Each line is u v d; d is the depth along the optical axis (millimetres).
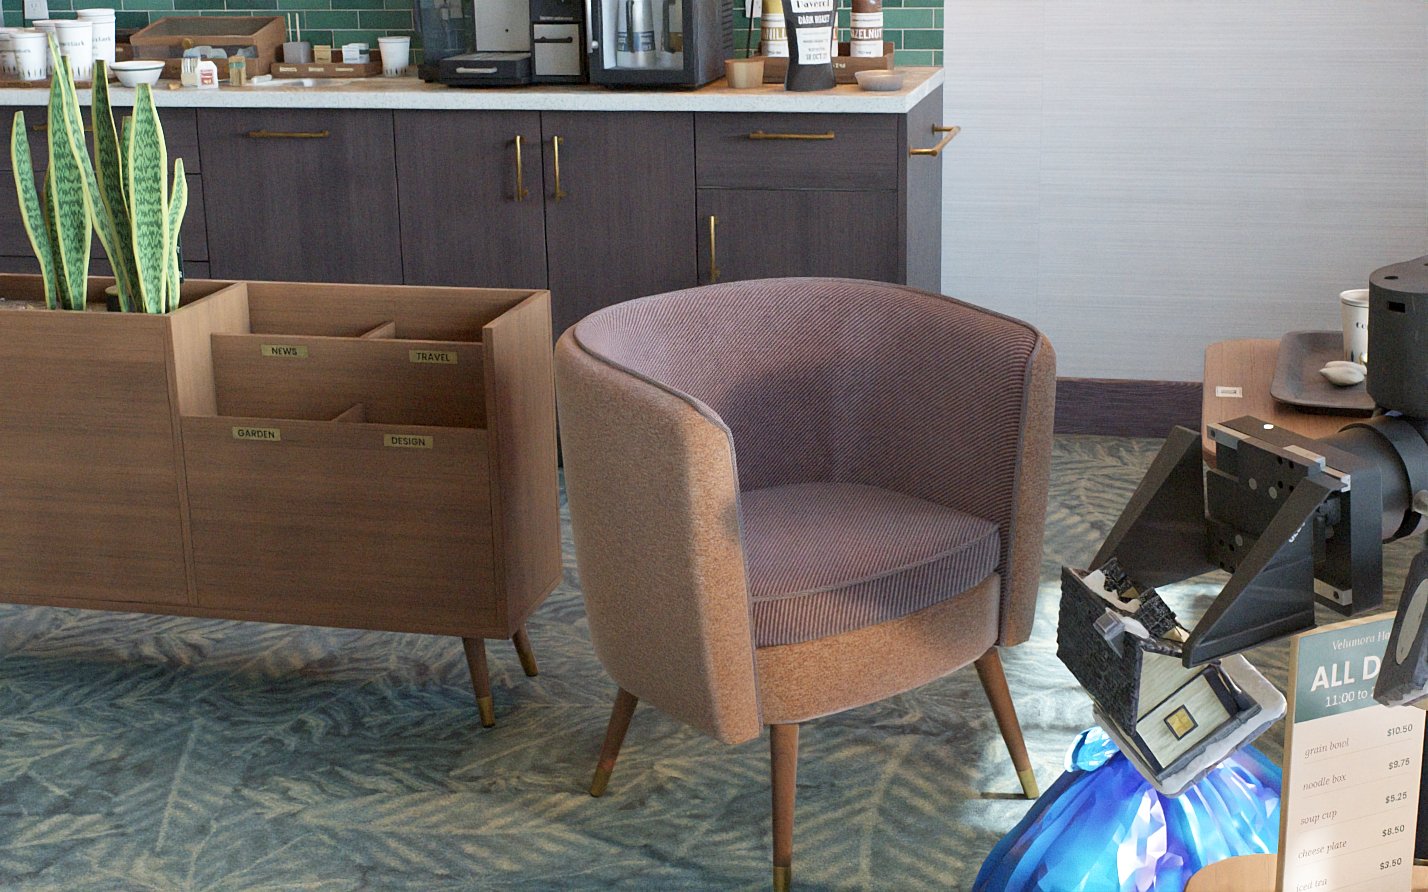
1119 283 4972
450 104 4577
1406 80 4686
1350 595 935
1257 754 2355
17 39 4866
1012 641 3102
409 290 3518
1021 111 4913
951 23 4895
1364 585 937
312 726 3446
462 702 3532
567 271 4668
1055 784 2299
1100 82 4850
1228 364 2710
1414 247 4784
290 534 3389
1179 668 932
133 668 3714
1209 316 4942
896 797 3141
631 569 2820
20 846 3041
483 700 3418
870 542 2946
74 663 3743
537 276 4689
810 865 2934
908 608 2905
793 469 3281
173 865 2974
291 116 4725
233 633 3874
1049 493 4620
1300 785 1237
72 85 3408
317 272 4819
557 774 3245
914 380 3182
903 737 3355
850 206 4469
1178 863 2210
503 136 4615
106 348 3374
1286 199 4823
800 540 2958
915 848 2978
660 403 2676
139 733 3432
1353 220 4800
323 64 4943
